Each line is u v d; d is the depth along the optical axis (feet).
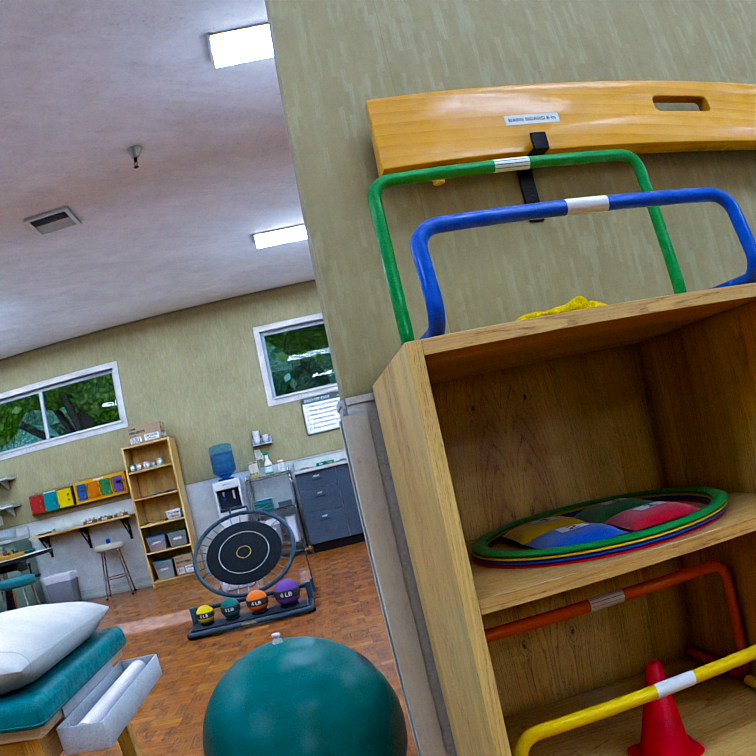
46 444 23.872
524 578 2.747
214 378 25.113
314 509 24.130
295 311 25.656
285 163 14.747
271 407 25.508
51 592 22.956
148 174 13.197
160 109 10.754
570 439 4.127
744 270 4.479
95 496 23.888
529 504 4.081
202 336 25.020
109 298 20.848
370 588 15.839
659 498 3.764
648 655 4.229
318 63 3.943
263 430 25.455
